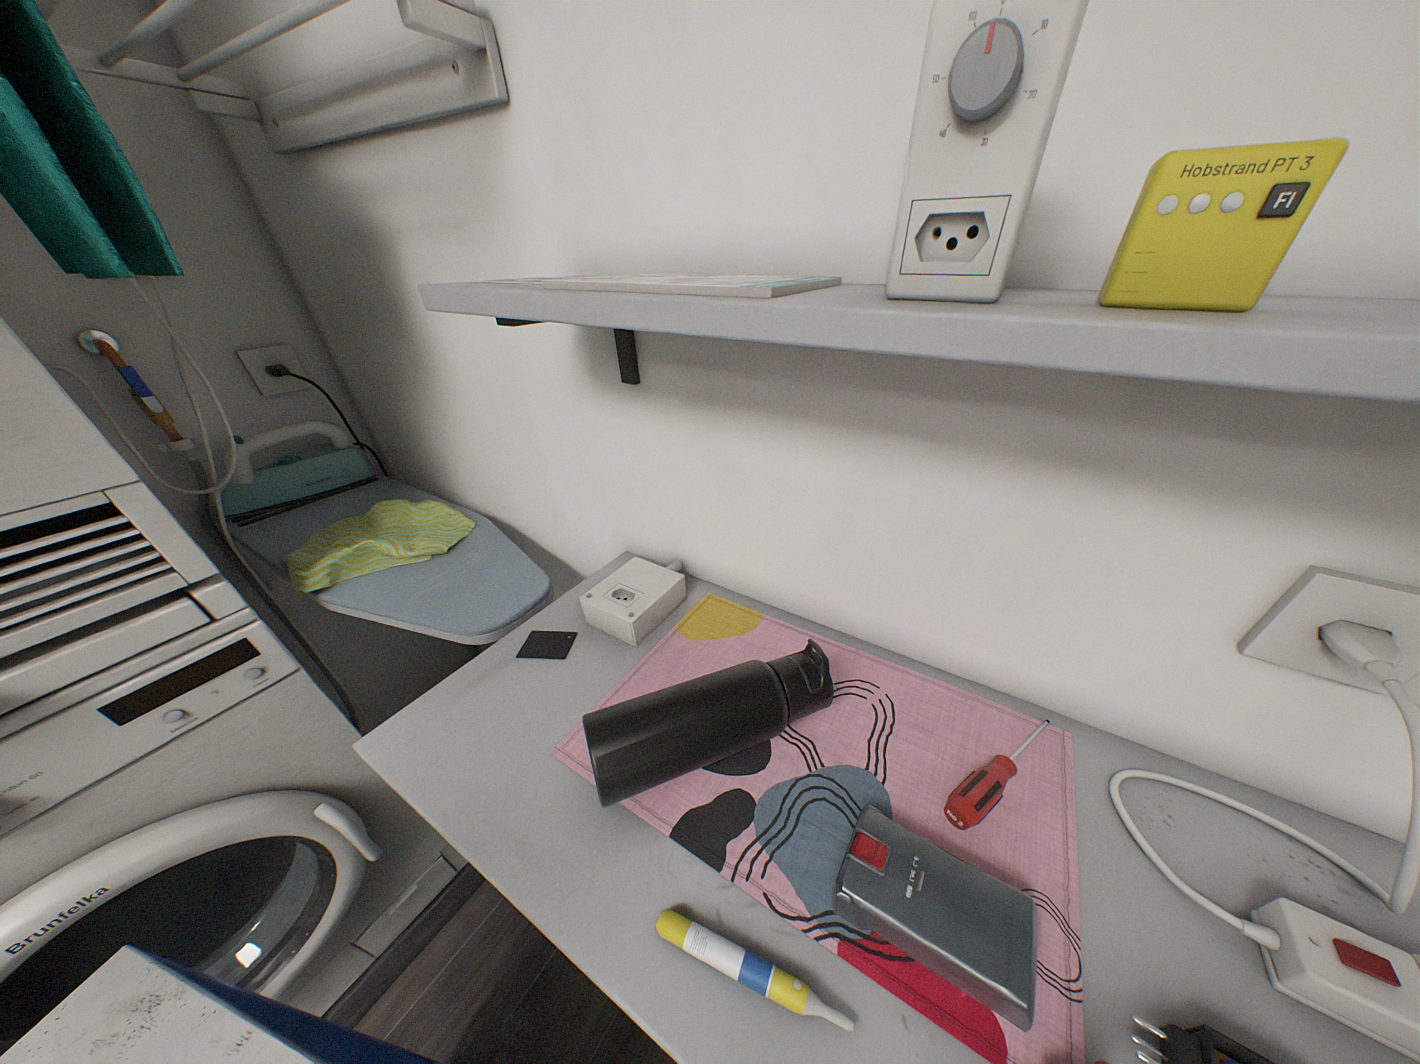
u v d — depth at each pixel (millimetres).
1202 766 462
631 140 440
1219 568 371
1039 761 465
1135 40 264
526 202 539
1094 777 452
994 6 192
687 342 522
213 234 826
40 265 692
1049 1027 306
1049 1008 314
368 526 855
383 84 541
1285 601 353
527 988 981
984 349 216
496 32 455
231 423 914
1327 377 166
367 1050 675
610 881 379
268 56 639
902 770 457
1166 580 395
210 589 563
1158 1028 300
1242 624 382
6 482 423
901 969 331
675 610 665
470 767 464
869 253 386
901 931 328
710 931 341
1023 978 302
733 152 400
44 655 474
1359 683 351
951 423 420
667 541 728
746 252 438
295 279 922
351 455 1009
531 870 386
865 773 455
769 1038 303
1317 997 307
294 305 943
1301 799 429
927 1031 306
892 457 466
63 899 503
